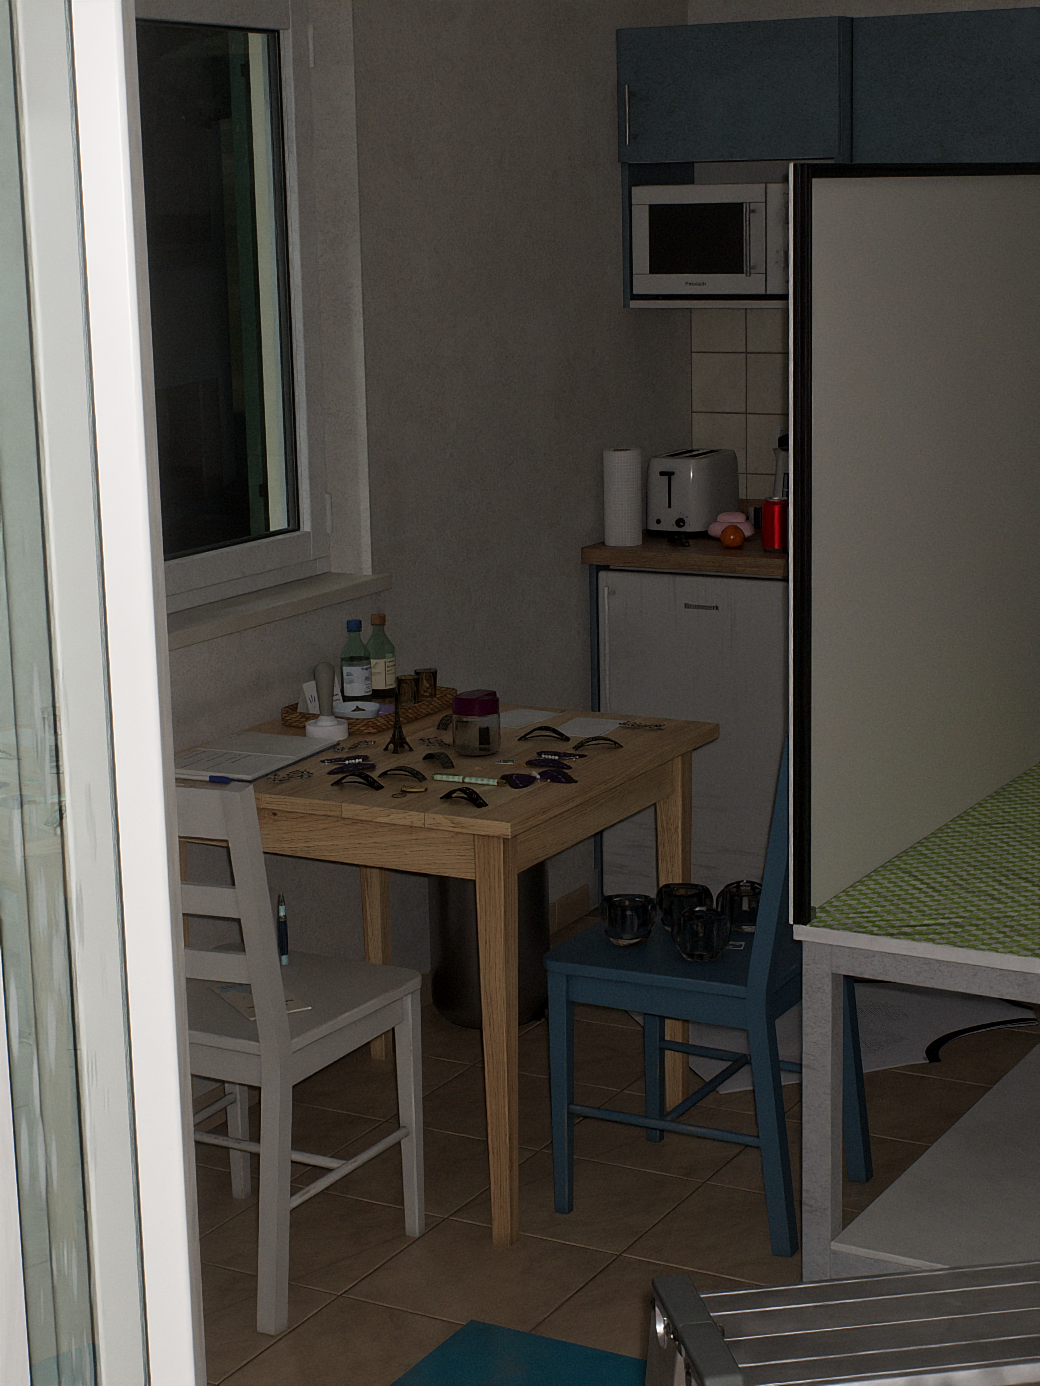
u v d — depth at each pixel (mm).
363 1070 4899
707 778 5718
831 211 3338
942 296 3733
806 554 3311
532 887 5071
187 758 4293
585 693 5835
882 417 3562
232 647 4553
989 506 4000
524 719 4596
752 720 5632
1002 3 5647
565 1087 4136
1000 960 3278
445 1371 3555
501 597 5438
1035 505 4205
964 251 3800
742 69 5565
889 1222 3565
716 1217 4161
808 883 3416
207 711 4500
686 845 4538
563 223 5553
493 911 3940
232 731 4574
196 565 4565
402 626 5078
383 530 4983
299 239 4777
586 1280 3933
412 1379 3533
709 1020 3985
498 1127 4022
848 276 3409
